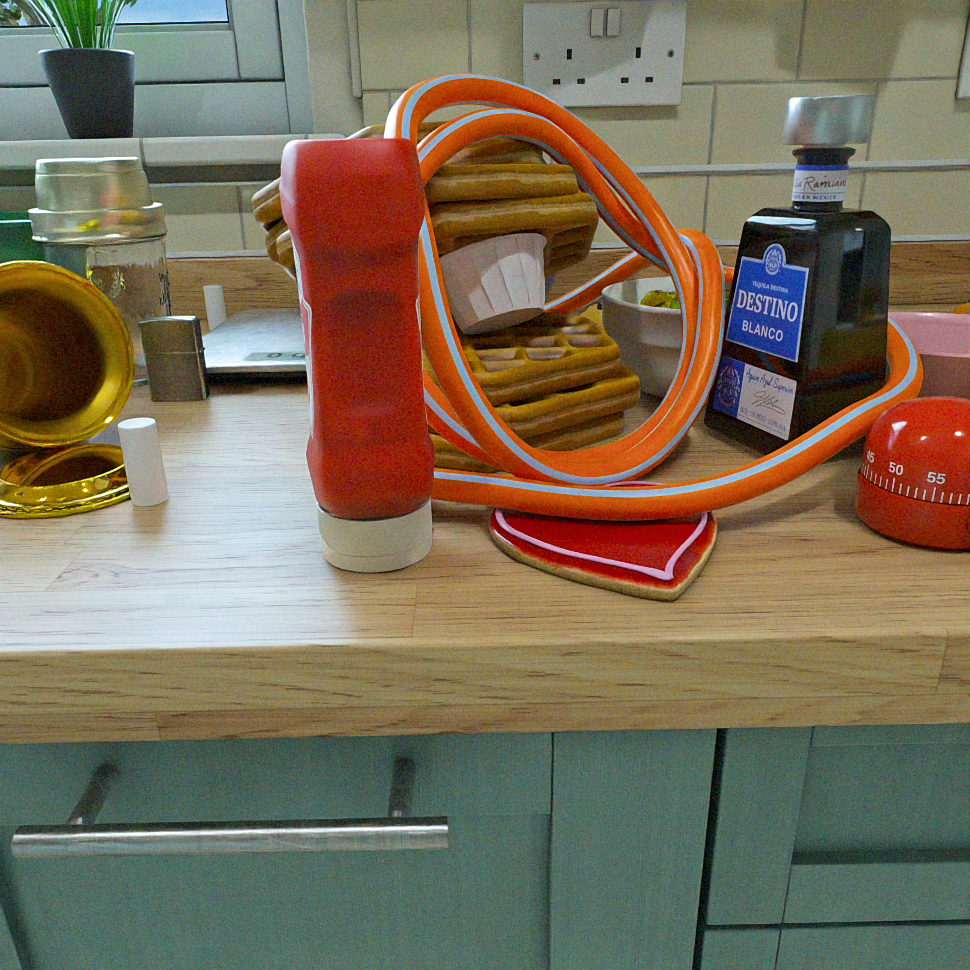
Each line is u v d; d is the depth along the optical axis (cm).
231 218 83.0
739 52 77.9
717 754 38.0
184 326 57.1
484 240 46.9
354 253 28.6
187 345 57.5
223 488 44.1
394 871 40.3
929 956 41.6
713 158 81.3
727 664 30.6
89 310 48.7
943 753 37.9
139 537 38.9
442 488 39.4
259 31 93.9
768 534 37.8
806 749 36.8
